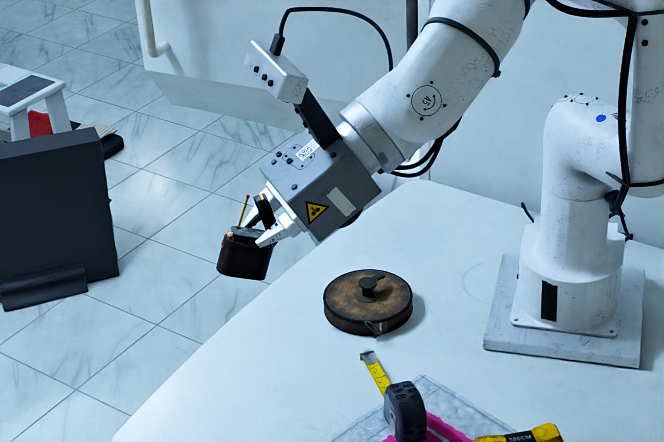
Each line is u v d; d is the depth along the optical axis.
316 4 1.647
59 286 3.159
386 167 1.089
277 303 1.470
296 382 1.338
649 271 1.493
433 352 1.373
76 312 3.098
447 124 1.041
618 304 1.398
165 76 1.802
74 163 3.006
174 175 3.705
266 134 3.914
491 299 1.457
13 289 3.100
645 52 1.094
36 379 2.867
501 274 1.472
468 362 1.354
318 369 1.356
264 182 3.641
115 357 2.927
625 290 1.431
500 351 1.369
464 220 1.616
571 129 1.246
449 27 1.025
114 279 3.223
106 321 3.058
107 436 2.679
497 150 1.657
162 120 4.039
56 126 3.418
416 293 1.475
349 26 1.654
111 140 3.857
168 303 3.114
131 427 1.285
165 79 1.813
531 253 1.378
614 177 1.203
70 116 4.099
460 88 1.029
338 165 1.062
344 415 1.286
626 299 1.415
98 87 4.293
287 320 1.439
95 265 3.187
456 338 1.393
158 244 3.364
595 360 1.338
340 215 1.091
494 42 1.029
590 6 1.139
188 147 3.861
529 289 1.367
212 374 1.357
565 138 1.253
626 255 1.526
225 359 1.379
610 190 1.306
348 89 1.711
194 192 3.608
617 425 1.252
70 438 2.679
